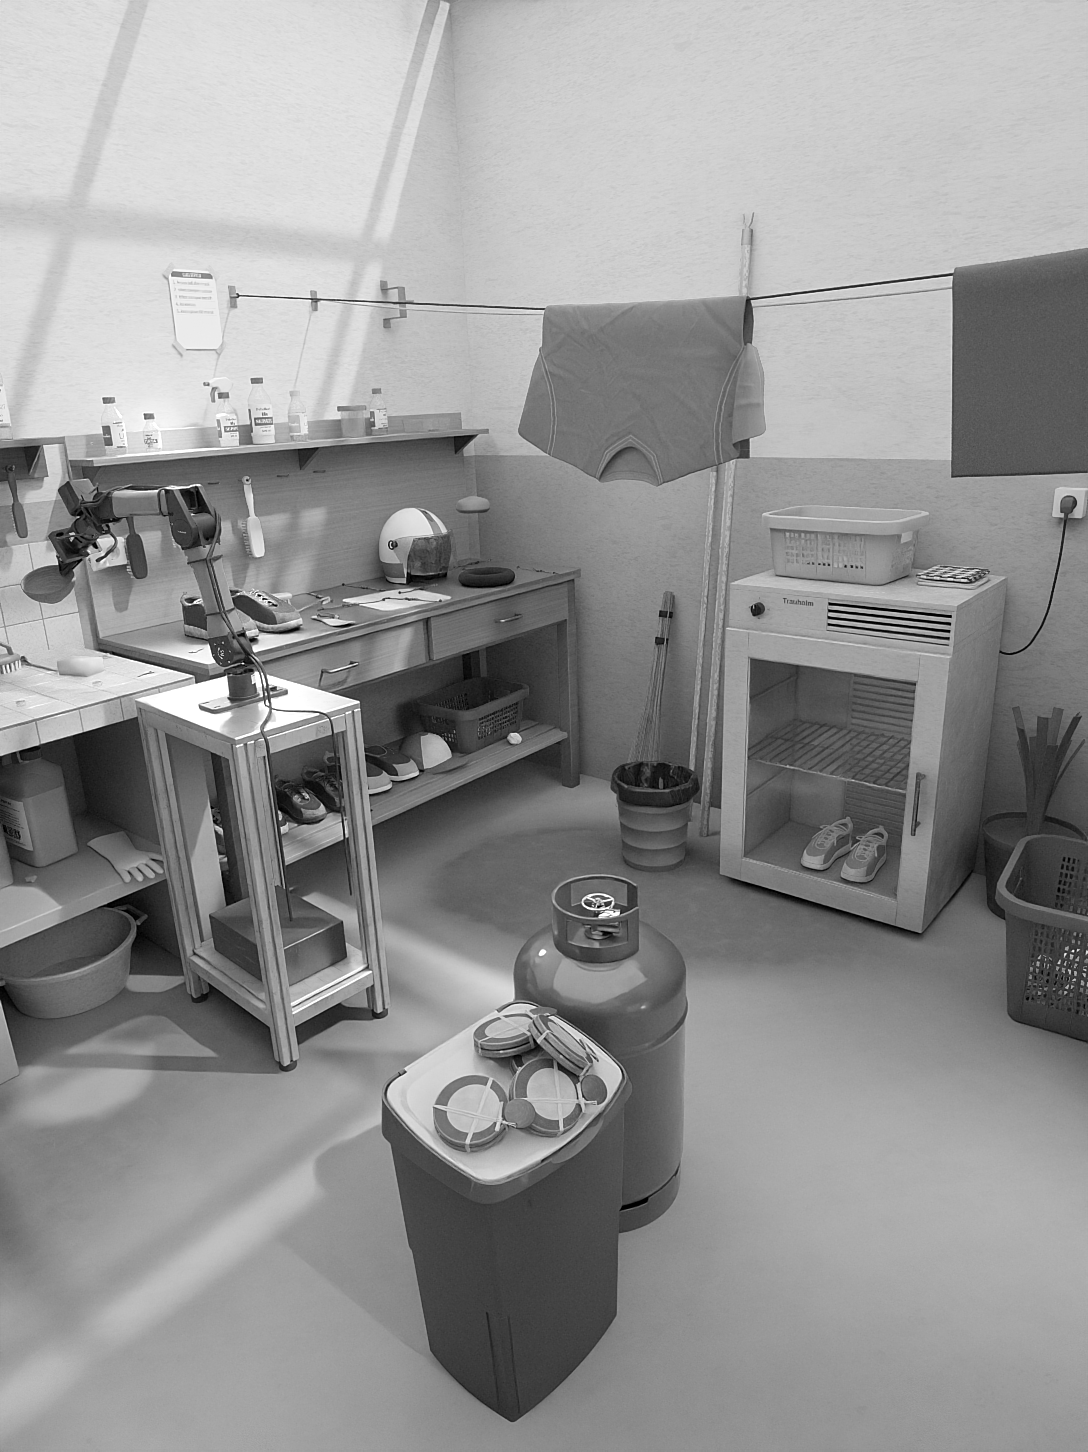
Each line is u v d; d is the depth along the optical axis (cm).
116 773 255.9
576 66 300.4
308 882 302.2
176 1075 215.5
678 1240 168.0
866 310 266.5
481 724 372.2
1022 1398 137.4
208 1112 203.6
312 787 305.9
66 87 235.7
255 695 212.2
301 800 294.6
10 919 216.1
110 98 244.3
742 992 237.9
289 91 283.1
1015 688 268.9
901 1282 157.6
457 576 337.7
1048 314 152.8
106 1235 172.9
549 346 214.5
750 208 278.8
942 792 245.5
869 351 269.0
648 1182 167.9
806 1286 157.8
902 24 240.9
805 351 280.4
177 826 228.0
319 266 302.5
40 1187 184.3
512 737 348.3
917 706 238.2
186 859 243.6
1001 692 271.6
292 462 305.6
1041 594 258.0
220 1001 242.5
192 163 264.5
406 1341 151.2
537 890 291.9
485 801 358.2
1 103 225.2
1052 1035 216.3
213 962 232.1
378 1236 171.3
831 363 276.6
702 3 270.7
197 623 259.5
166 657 246.3
